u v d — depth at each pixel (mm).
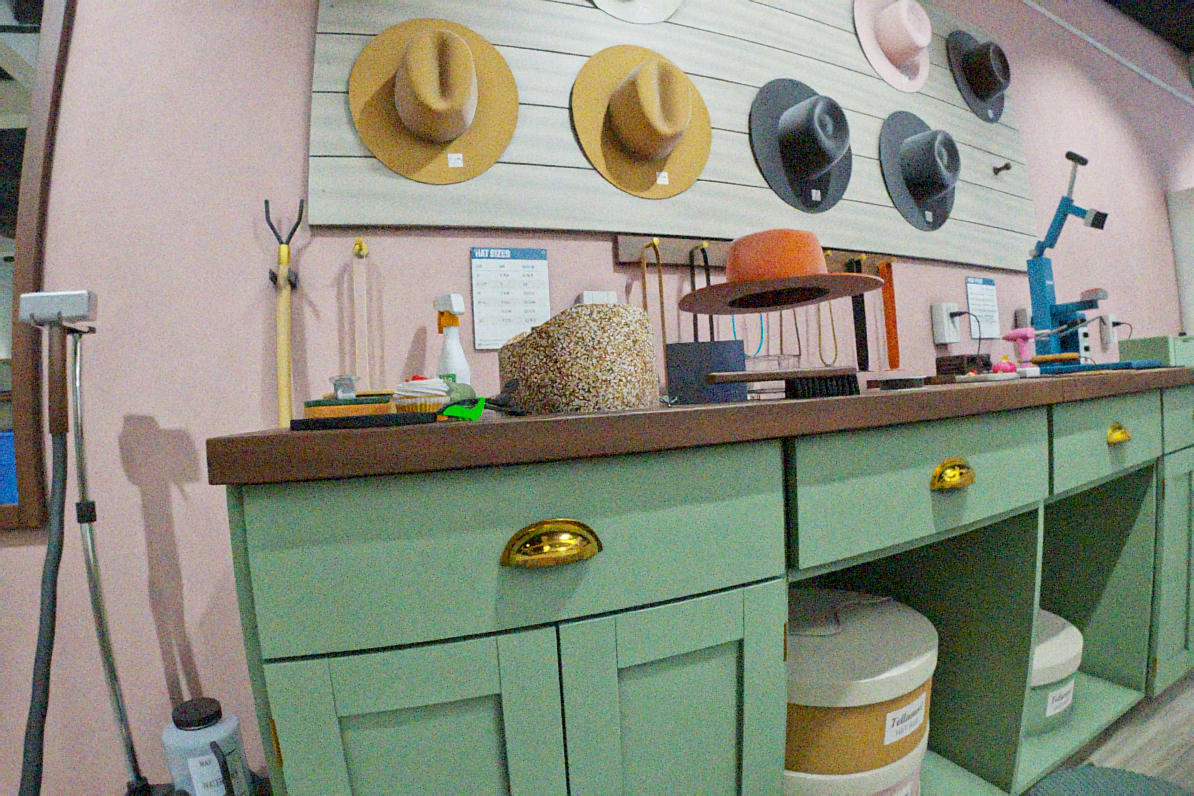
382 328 1045
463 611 496
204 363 940
